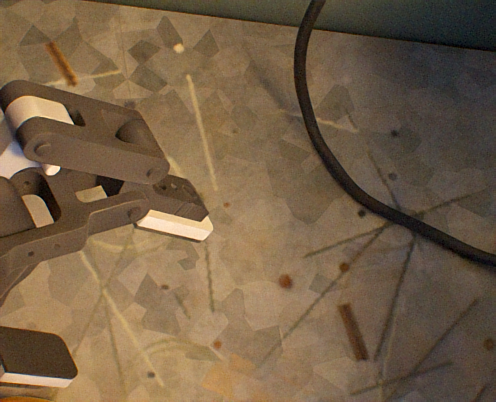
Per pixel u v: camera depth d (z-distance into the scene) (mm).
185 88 669
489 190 646
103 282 624
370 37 683
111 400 600
